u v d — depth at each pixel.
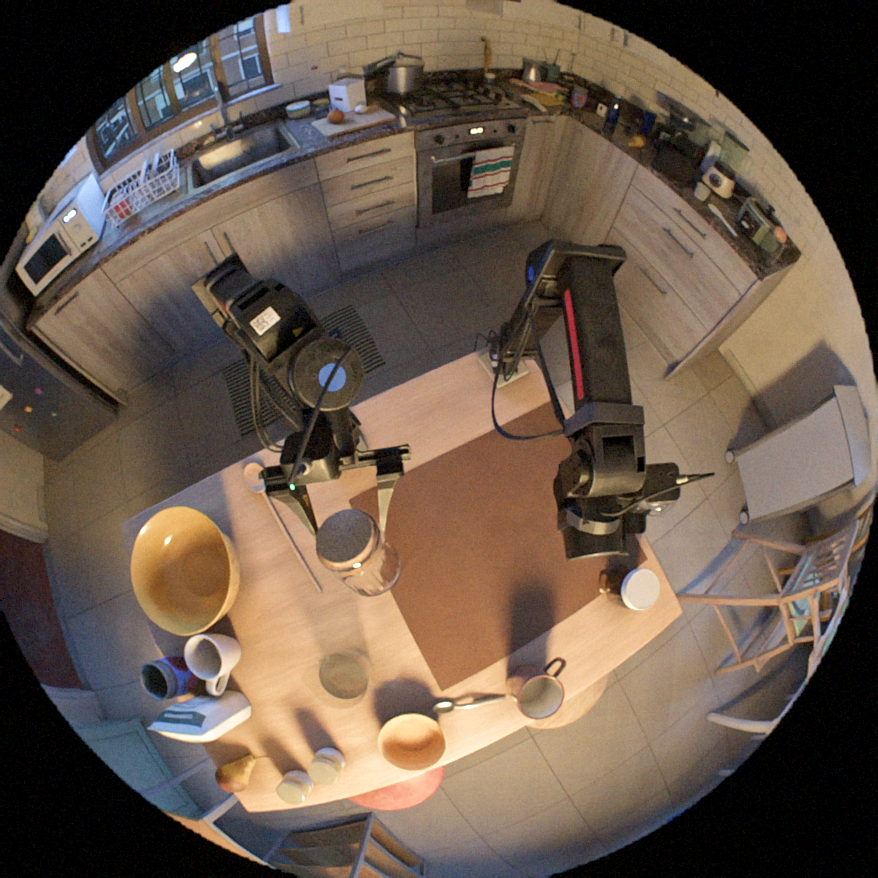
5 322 0.776
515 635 0.626
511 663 0.608
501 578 0.665
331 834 0.993
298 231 1.527
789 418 1.547
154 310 1.443
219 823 0.963
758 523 1.400
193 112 1.108
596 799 1.081
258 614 0.638
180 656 0.567
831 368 1.113
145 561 0.603
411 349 1.891
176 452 1.703
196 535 0.671
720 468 1.653
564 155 1.656
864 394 0.849
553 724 0.764
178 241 1.232
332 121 1.216
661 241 1.433
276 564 0.674
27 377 1.073
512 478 0.731
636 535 0.686
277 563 0.675
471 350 1.889
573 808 1.074
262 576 0.665
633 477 0.339
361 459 0.409
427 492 0.723
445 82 1.473
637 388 1.817
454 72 1.461
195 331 1.701
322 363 0.307
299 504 0.403
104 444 1.720
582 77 1.576
